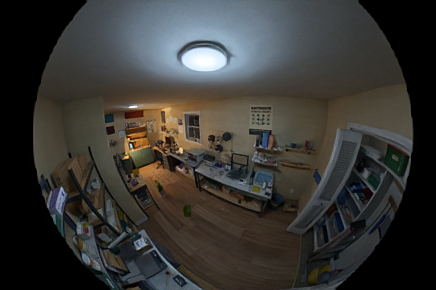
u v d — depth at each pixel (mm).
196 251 748
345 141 464
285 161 1525
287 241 742
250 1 96
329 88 545
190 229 1148
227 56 461
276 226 1111
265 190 1354
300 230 771
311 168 1271
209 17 175
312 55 263
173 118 3189
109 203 476
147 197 1369
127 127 2425
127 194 886
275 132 1568
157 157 3020
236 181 1652
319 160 1134
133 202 948
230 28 235
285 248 628
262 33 240
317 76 447
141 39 189
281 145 1548
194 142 2767
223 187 2001
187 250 737
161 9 91
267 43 299
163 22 151
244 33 259
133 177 1289
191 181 2570
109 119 1836
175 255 596
